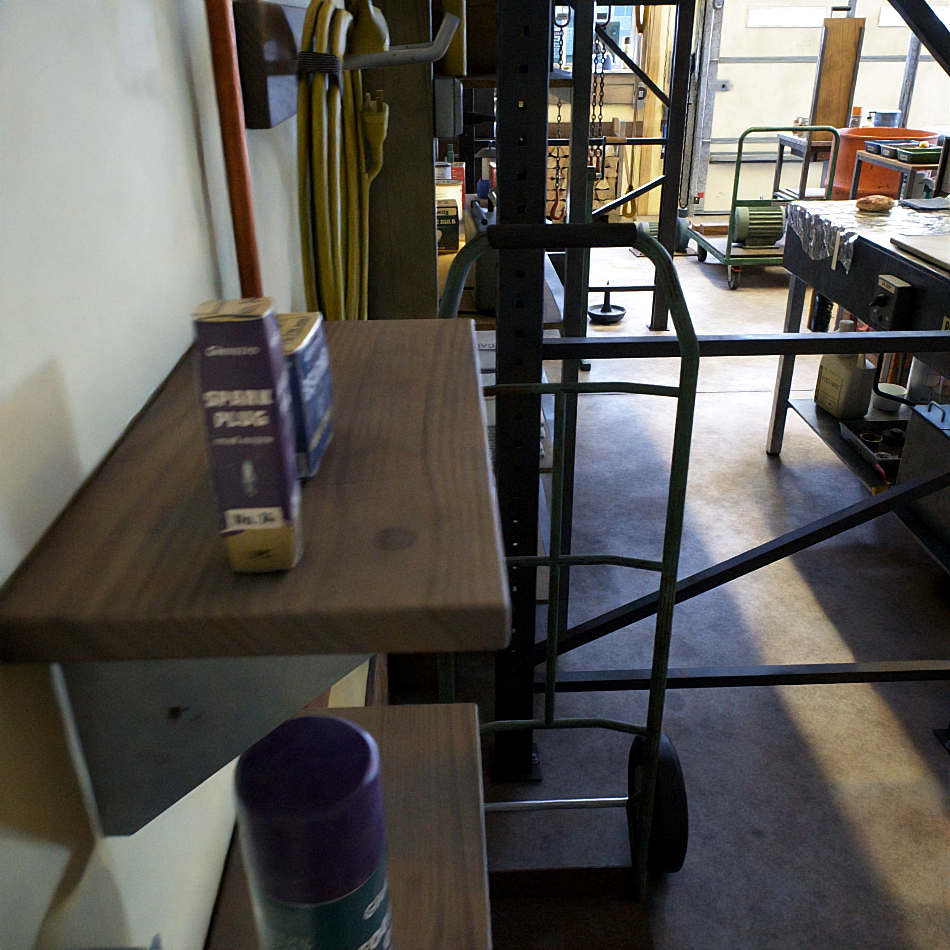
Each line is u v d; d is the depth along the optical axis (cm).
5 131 31.8
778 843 178.2
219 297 61.6
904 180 477.7
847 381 304.4
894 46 722.1
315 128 66.2
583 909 164.4
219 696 35.3
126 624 29.1
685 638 238.3
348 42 84.3
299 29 85.4
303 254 69.6
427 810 62.9
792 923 162.3
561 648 183.1
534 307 149.4
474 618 29.6
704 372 422.2
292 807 37.4
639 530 289.7
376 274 174.8
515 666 181.8
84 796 37.2
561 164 713.8
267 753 40.2
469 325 57.4
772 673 188.6
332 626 29.5
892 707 213.6
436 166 337.6
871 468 276.5
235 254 61.3
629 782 180.5
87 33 39.5
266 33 68.9
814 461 334.9
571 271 195.8
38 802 33.1
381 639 29.8
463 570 31.4
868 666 190.5
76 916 36.2
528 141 138.0
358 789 38.3
